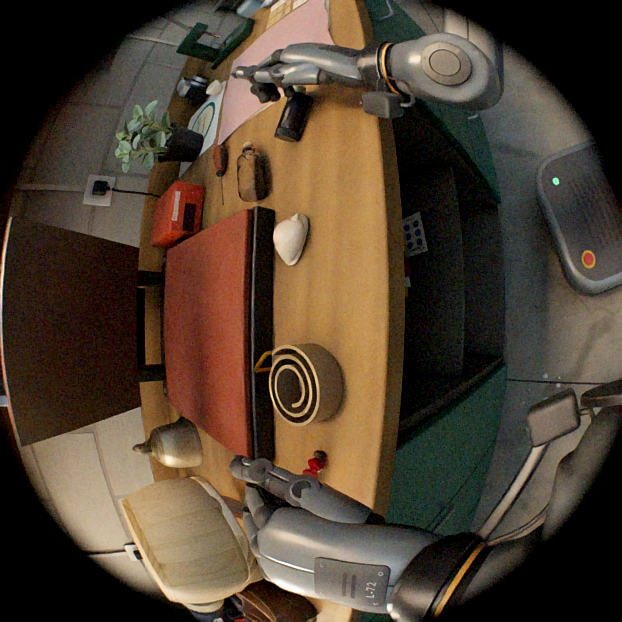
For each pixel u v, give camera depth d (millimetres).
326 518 133
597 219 482
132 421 670
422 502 402
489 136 909
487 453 746
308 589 109
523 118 774
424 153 580
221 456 508
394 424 286
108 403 439
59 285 339
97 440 590
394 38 381
